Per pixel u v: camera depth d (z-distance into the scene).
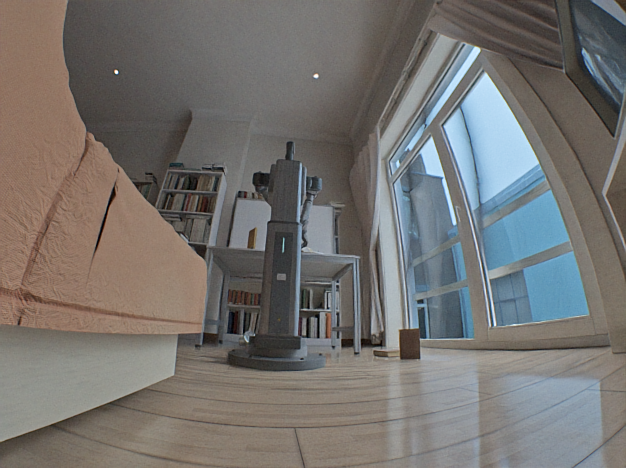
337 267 2.311
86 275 0.195
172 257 0.417
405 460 0.246
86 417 0.257
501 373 0.635
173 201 2.744
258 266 2.372
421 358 1.281
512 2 0.832
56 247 0.159
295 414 0.451
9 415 0.108
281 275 1.240
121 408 0.332
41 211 0.141
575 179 0.694
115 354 0.293
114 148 3.608
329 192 3.793
